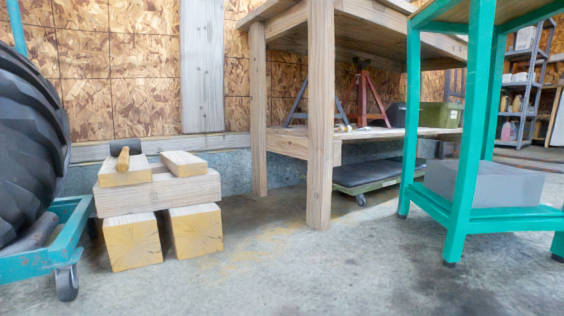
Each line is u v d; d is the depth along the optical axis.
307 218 0.941
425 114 1.486
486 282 0.541
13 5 0.644
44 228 0.626
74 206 0.758
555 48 3.379
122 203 0.648
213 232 0.729
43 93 0.531
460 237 0.591
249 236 0.853
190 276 0.621
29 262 0.467
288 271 0.653
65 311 0.461
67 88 0.924
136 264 0.635
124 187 0.645
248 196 1.271
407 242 0.775
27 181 0.494
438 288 0.540
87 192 0.935
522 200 0.633
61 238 0.512
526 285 0.521
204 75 1.166
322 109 0.807
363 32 1.238
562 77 3.077
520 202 0.635
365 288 0.569
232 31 1.251
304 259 0.710
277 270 0.658
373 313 0.484
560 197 1.112
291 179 1.457
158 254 0.665
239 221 0.975
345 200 1.198
